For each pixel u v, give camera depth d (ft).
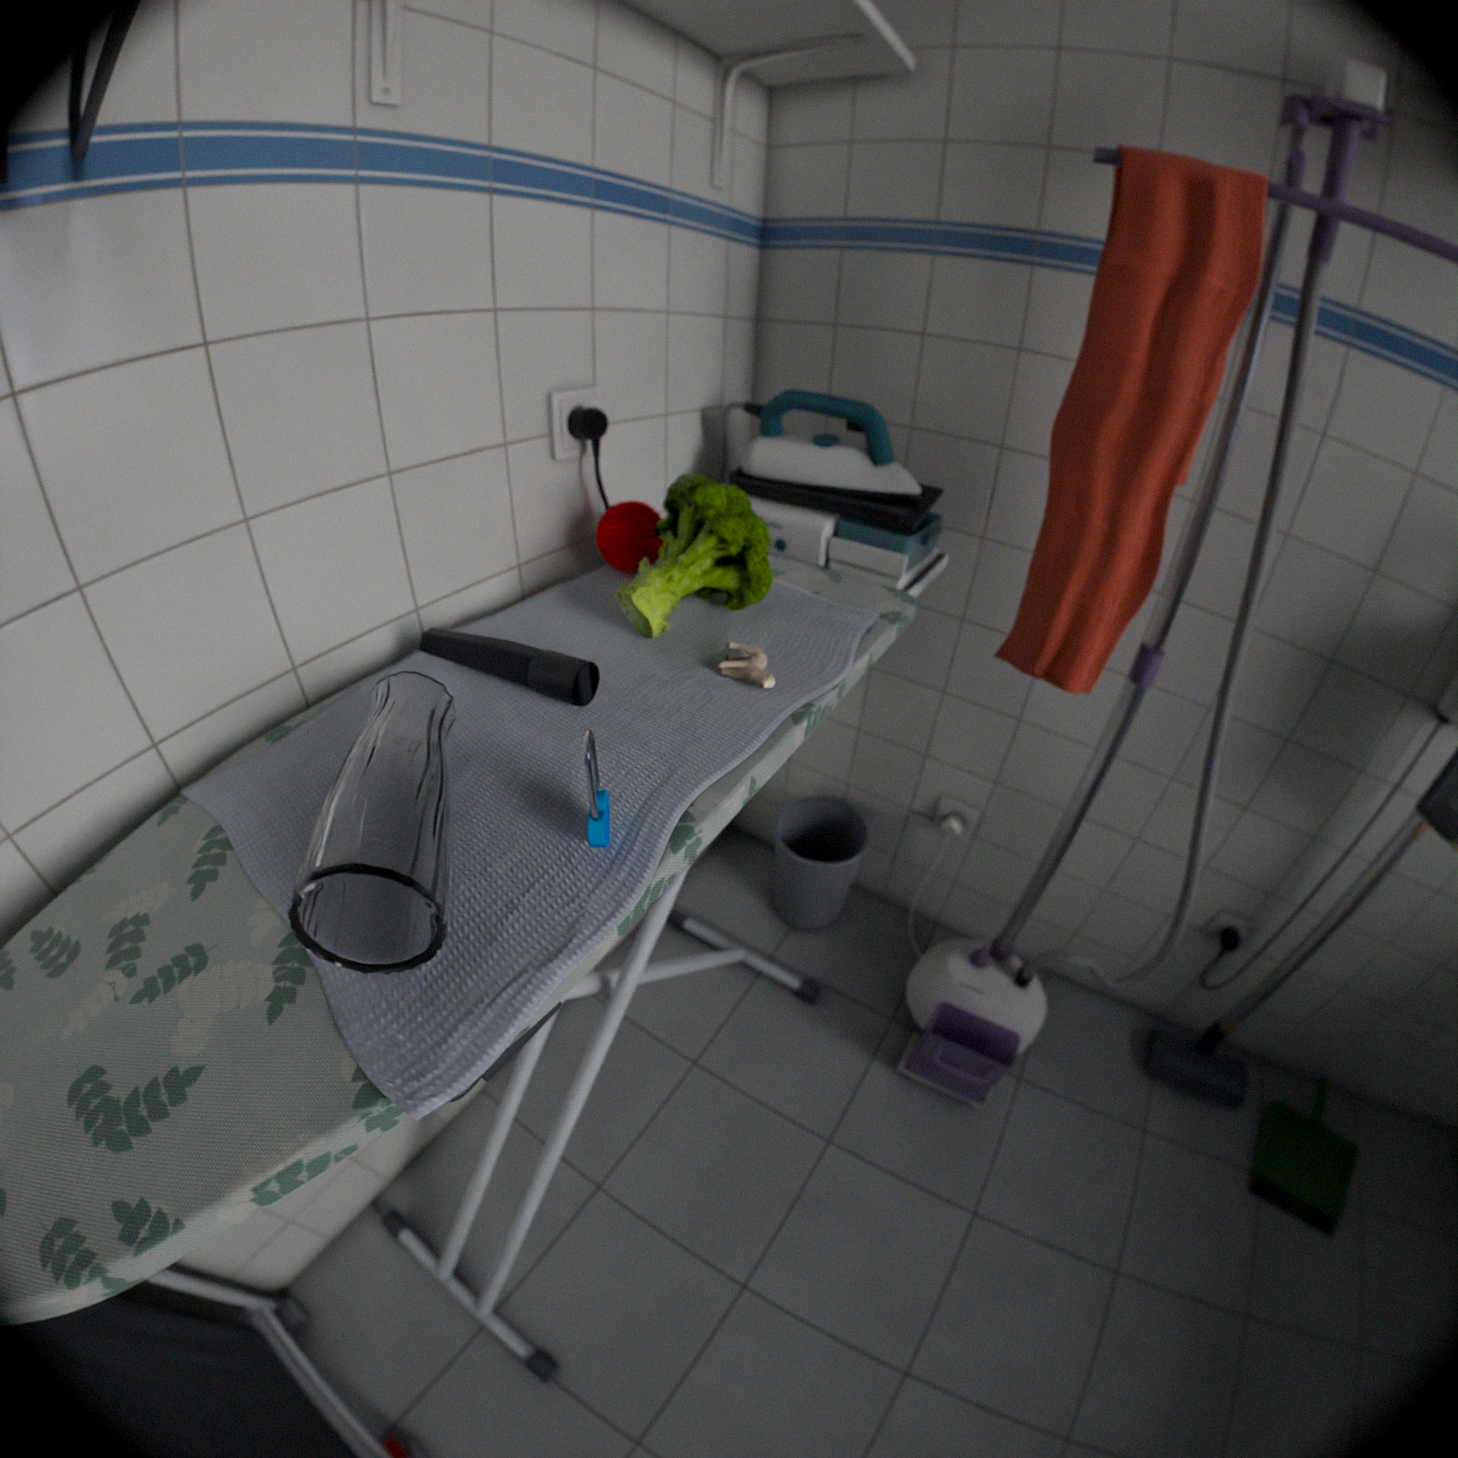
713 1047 3.630
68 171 0.545
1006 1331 2.188
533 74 1.322
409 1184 2.679
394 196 1.230
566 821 1.240
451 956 0.949
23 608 0.853
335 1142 0.672
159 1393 0.809
